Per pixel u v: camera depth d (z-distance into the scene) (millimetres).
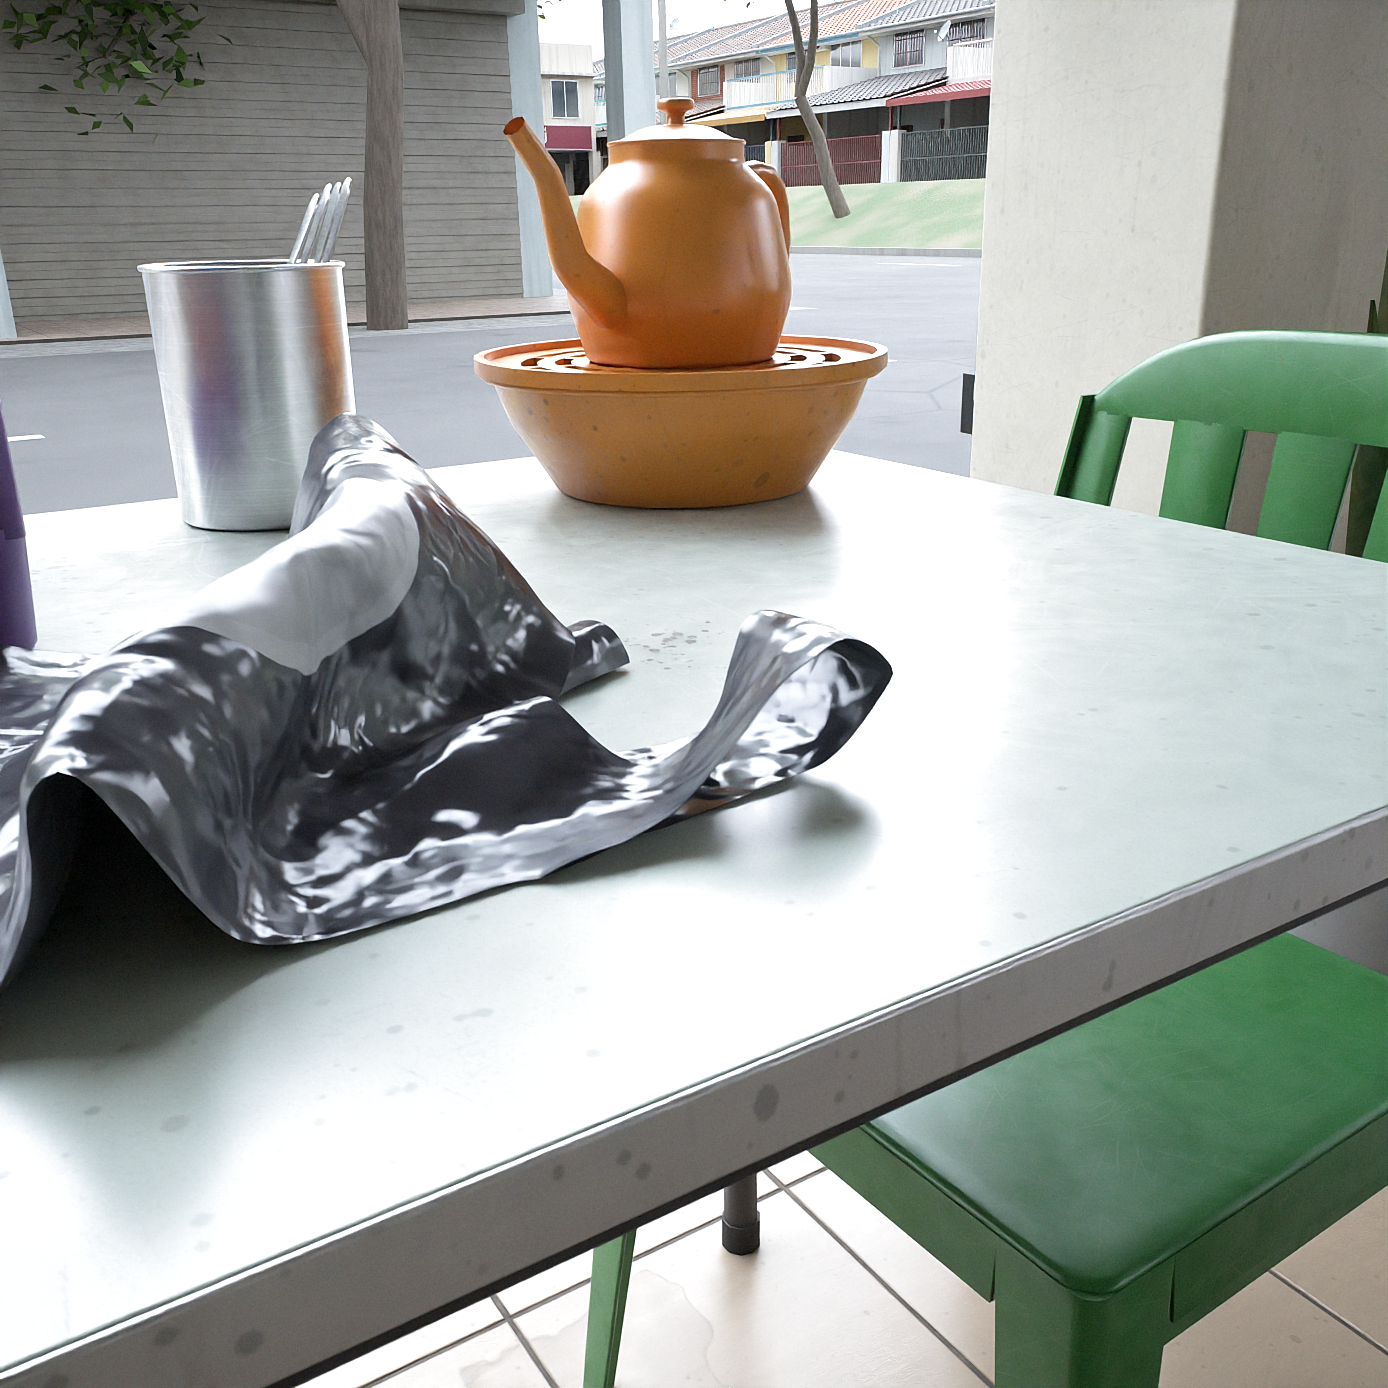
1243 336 958
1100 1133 742
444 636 449
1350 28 1481
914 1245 1273
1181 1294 669
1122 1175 708
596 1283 1050
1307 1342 1160
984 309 1749
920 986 303
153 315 732
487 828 375
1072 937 323
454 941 325
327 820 370
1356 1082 778
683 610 592
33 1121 263
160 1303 219
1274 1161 714
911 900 340
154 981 310
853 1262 1253
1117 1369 649
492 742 393
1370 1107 755
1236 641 537
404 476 468
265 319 718
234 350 719
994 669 509
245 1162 250
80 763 272
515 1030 289
